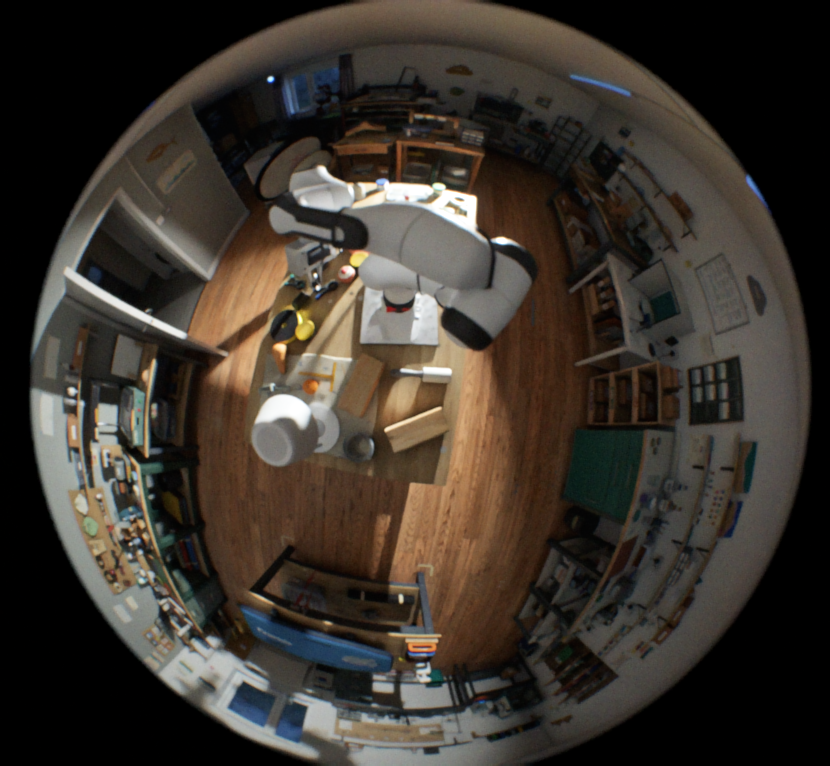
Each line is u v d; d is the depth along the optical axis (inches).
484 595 60.17
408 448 29.49
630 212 37.85
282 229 11.35
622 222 45.36
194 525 45.51
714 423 20.59
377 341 33.86
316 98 38.67
